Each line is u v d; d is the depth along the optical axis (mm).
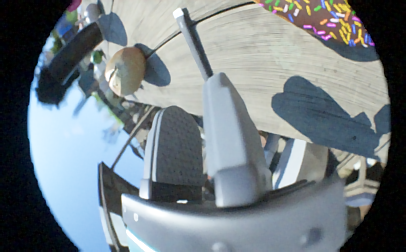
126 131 5671
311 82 62
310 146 849
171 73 171
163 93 258
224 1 50
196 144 83
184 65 139
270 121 131
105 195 1017
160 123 62
